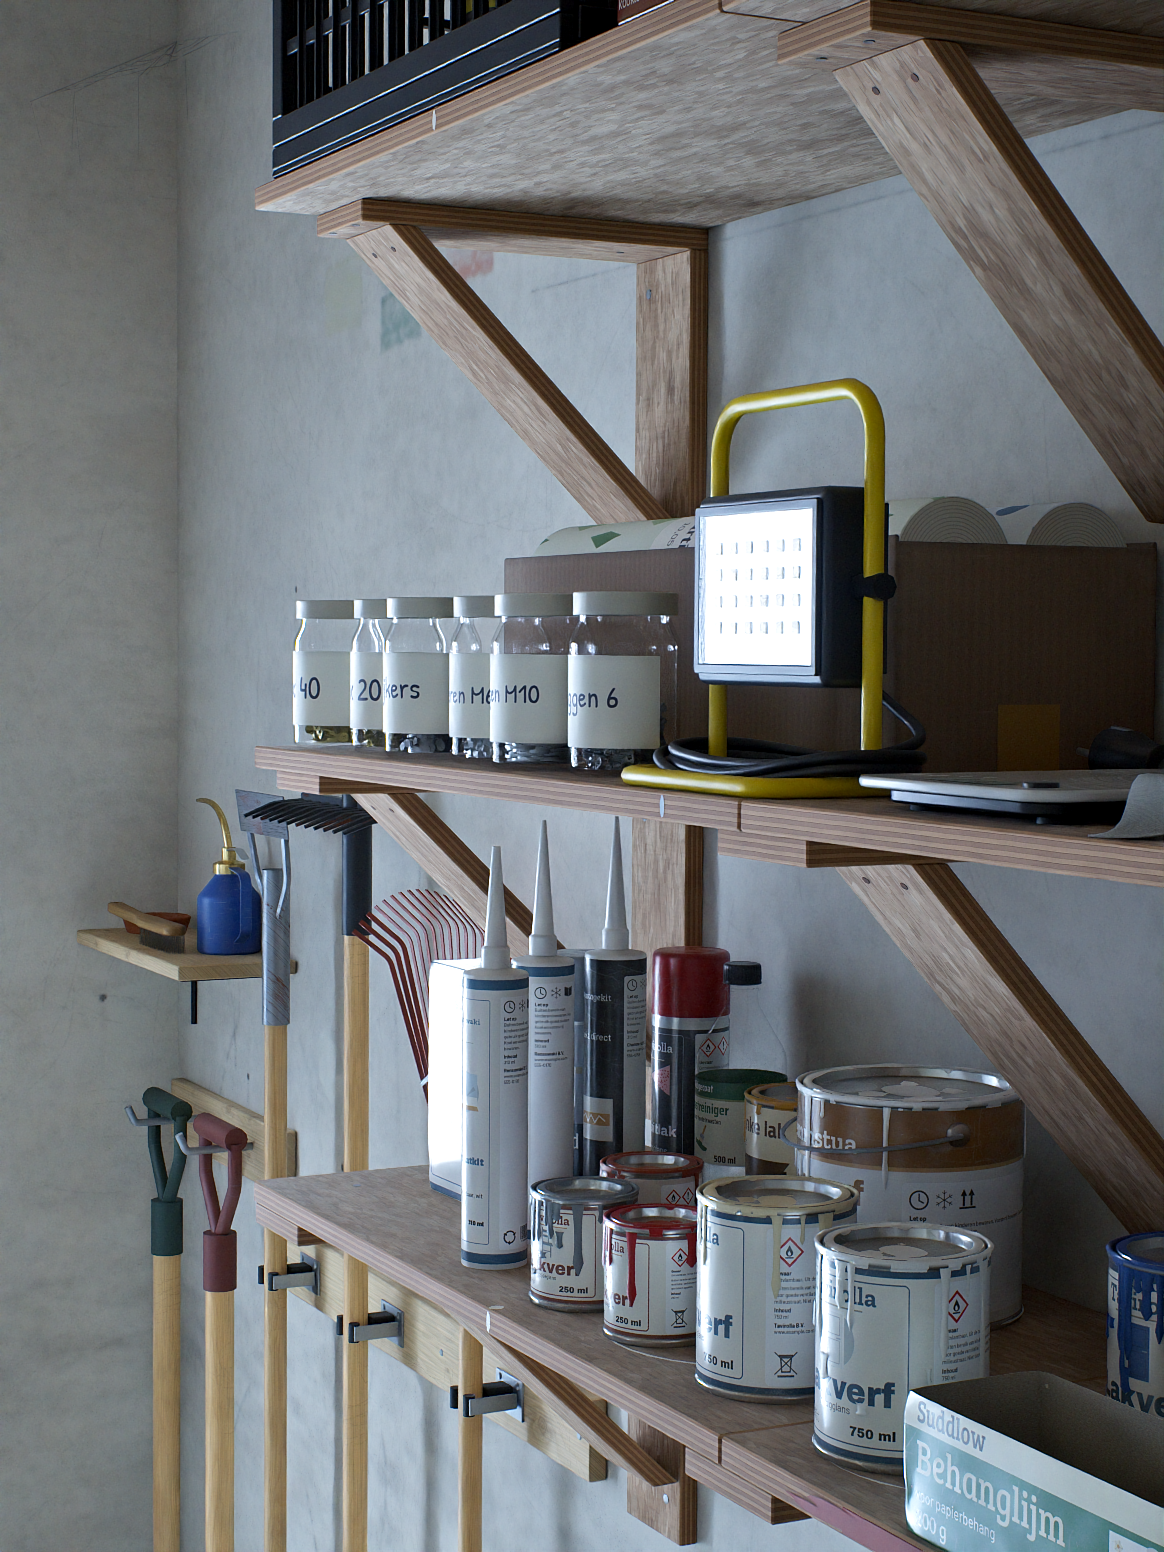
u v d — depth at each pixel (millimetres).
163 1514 3419
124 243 3480
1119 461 1624
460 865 2155
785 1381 1552
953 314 1914
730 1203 1562
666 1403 1553
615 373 2390
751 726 1766
